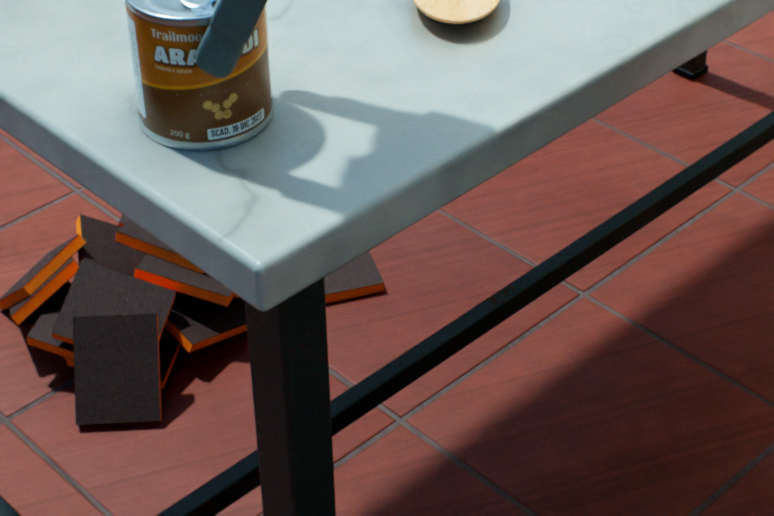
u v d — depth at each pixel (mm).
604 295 1984
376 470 1739
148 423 1805
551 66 910
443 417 1806
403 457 1754
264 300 772
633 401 1824
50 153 879
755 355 1887
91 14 969
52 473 1741
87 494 1717
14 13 972
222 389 1850
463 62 915
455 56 921
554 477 1726
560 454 1755
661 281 2006
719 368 1868
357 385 1569
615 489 1710
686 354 1892
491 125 859
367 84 896
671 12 961
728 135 2281
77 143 853
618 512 1682
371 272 2005
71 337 1813
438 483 1721
